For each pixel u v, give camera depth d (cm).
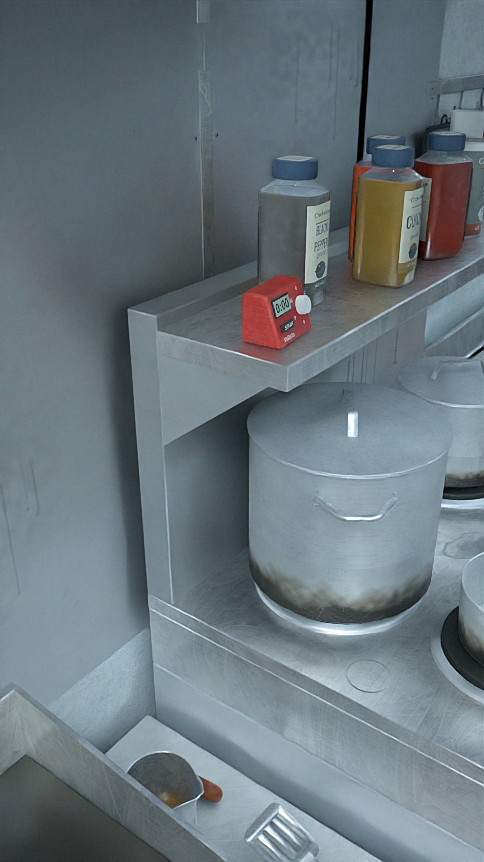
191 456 122.9
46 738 97.2
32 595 114.6
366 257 124.4
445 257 139.4
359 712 112.6
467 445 153.2
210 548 135.0
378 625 125.3
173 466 119.8
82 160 99.9
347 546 115.5
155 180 111.4
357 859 118.9
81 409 112.1
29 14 88.2
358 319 111.9
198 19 109.2
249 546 132.3
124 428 120.8
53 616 119.6
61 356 106.3
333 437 117.8
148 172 109.9
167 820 86.5
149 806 87.8
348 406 119.2
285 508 116.8
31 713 97.1
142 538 132.3
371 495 111.4
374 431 119.3
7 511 106.1
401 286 124.4
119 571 129.7
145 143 107.9
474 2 177.8
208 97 115.2
